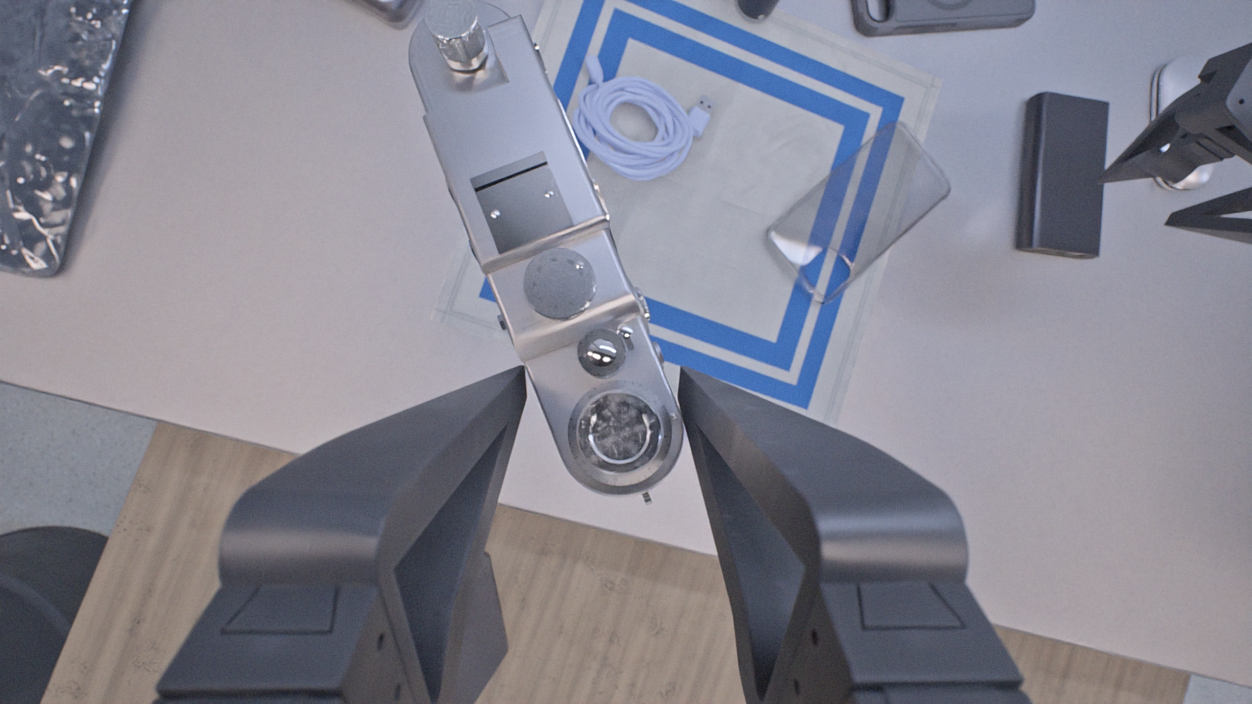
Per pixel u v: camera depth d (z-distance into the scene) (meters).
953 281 0.449
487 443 0.113
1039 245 0.440
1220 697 1.388
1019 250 0.454
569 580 0.511
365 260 0.392
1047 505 0.455
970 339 0.449
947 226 0.449
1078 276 0.463
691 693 0.523
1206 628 0.471
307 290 0.387
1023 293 0.456
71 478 1.081
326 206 0.390
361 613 0.066
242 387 0.381
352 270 0.391
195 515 0.473
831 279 0.435
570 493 0.407
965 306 0.449
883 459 0.085
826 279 0.434
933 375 0.445
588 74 0.414
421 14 0.401
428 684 0.096
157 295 0.375
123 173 0.374
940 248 0.448
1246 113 0.270
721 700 0.526
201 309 0.379
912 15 0.436
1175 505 0.469
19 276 0.365
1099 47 0.470
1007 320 0.454
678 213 0.421
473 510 0.113
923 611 0.068
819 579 0.071
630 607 0.518
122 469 1.092
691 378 0.132
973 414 0.448
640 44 0.420
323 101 0.391
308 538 0.069
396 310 0.394
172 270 0.377
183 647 0.062
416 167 0.398
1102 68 0.470
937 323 0.446
